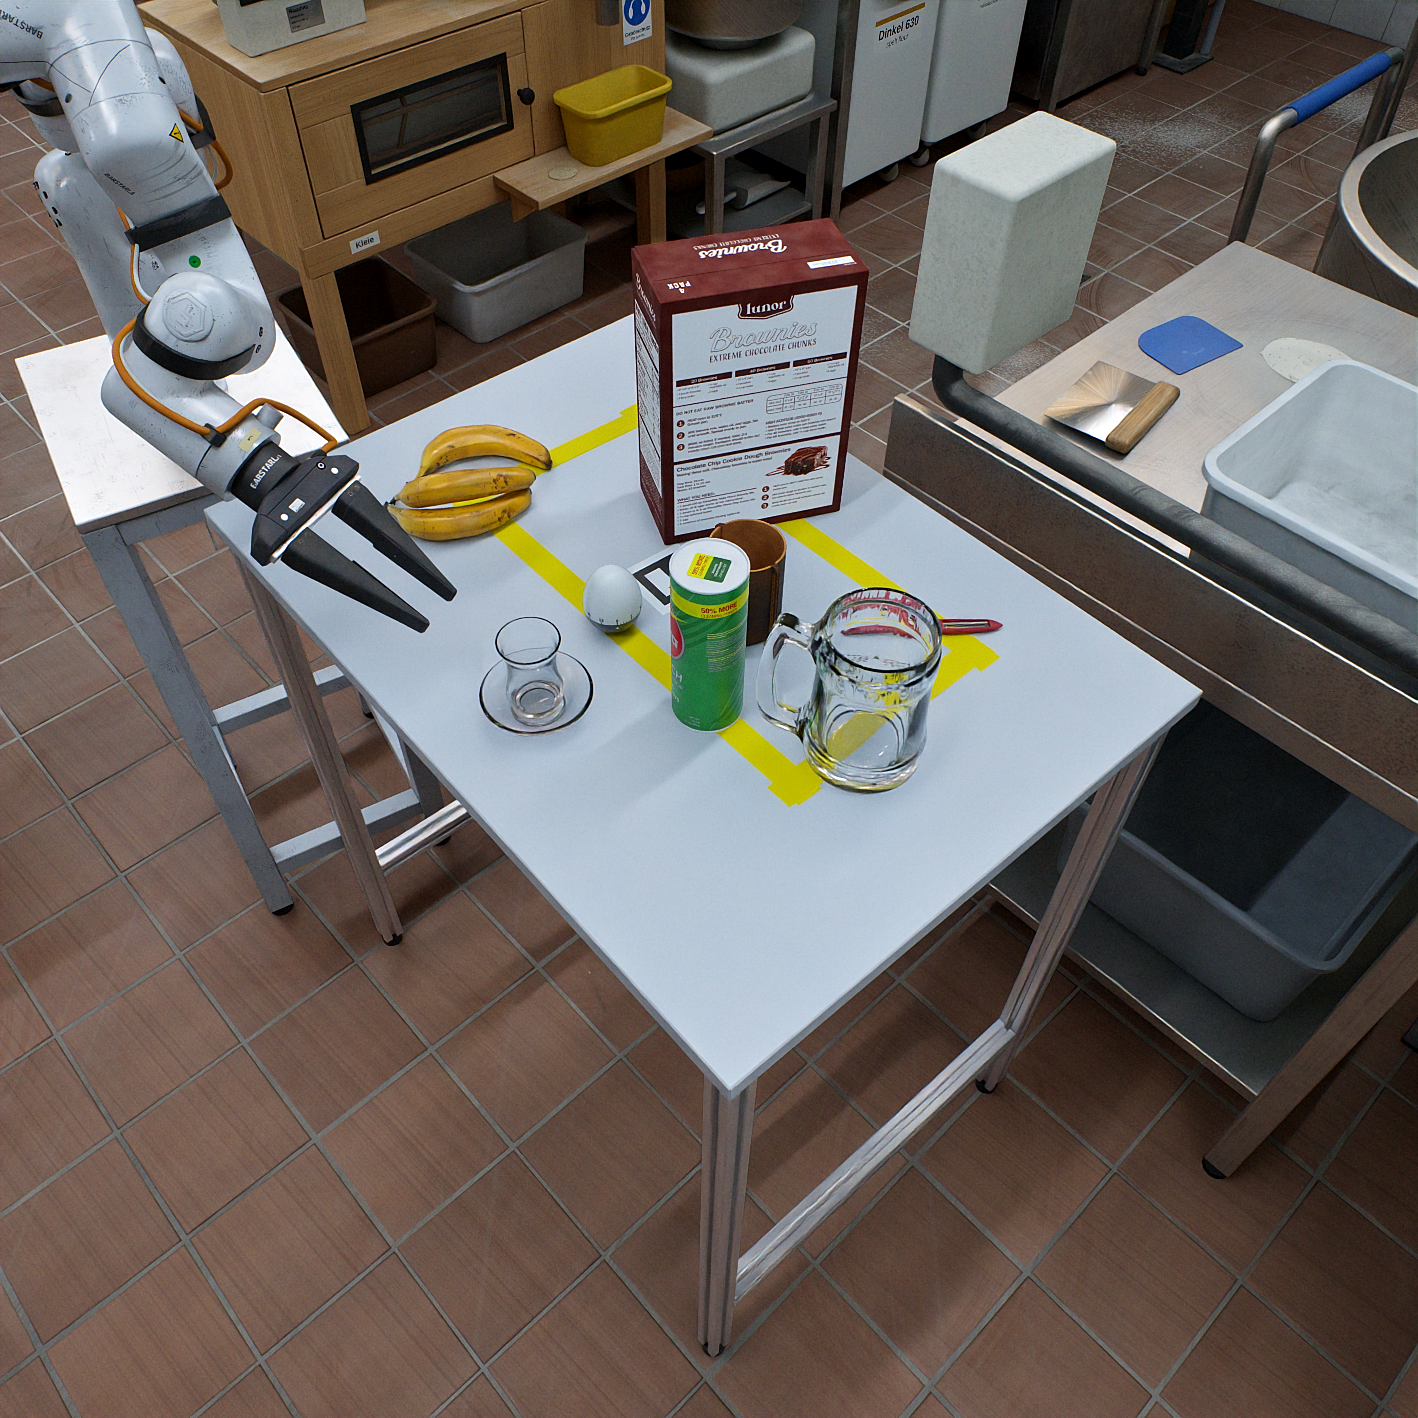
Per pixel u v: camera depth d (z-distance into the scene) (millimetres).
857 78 3207
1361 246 1793
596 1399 1566
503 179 2690
